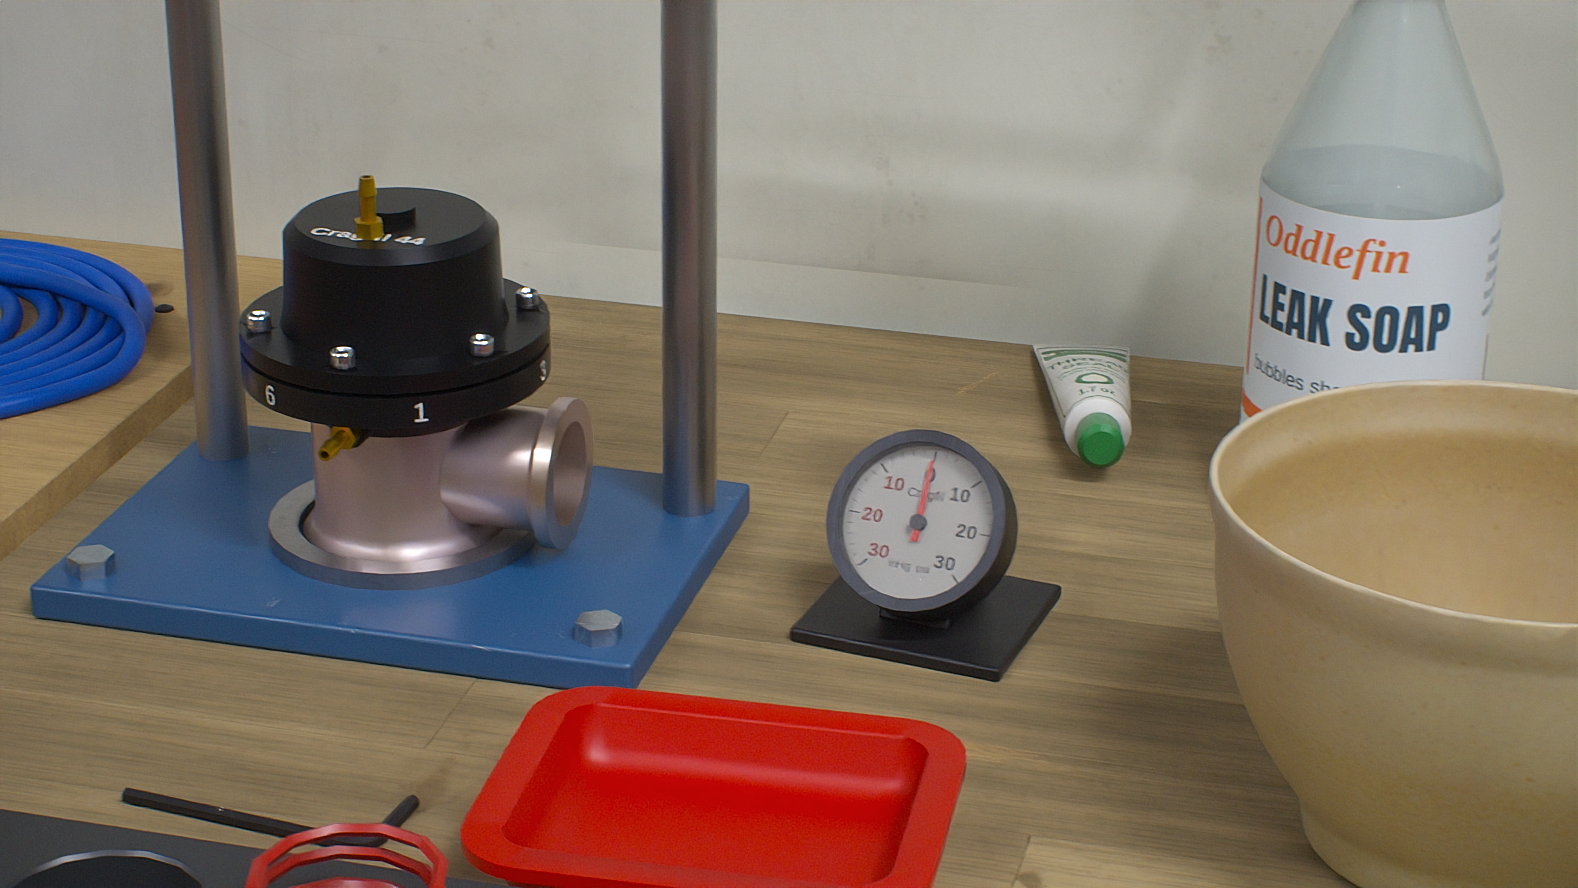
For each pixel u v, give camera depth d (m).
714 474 0.970
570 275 1.201
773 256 1.175
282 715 0.865
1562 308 1.102
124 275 1.188
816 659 0.902
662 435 1.062
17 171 1.248
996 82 1.123
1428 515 0.847
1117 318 1.148
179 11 0.944
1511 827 0.727
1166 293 1.139
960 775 0.794
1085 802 0.824
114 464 1.032
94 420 1.069
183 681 0.884
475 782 0.830
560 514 0.943
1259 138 1.106
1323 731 0.737
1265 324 0.972
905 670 0.896
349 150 1.205
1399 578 0.848
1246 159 1.110
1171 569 0.964
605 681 0.876
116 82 1.220
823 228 1.165
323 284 0.890
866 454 0.908
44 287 1.165
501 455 0.917
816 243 1.168
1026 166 1.134
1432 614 0.699
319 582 0.920
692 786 0.822
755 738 0.822
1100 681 0.891
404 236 0.896
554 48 1.164
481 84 1.178
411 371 0.884
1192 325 1.142
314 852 0.697
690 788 0.821
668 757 0.827
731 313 1.190
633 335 1.154
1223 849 0.802
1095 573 0.961
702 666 0.897
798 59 1.140
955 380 1.115
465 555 0.926
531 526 0.925
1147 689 0.887
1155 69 1.106
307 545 0.931
